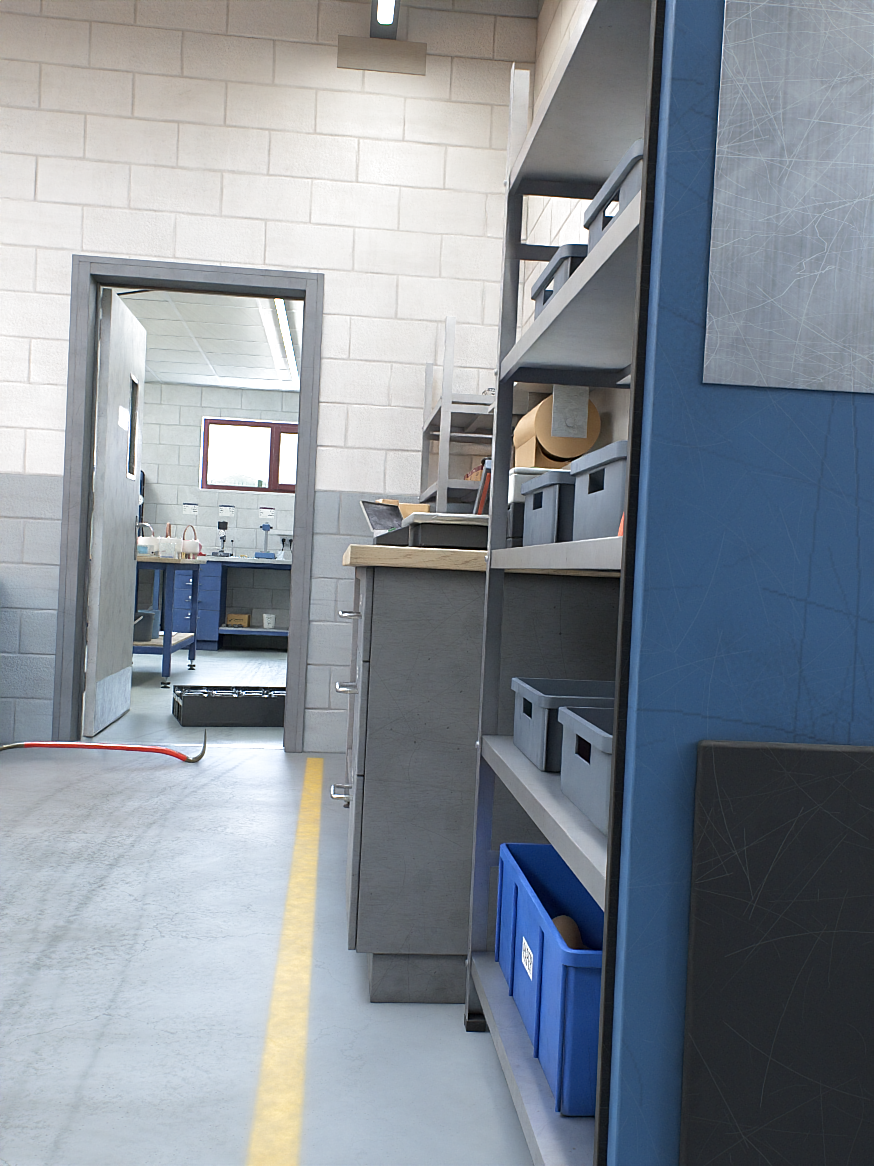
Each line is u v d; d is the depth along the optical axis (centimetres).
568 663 226.5
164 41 509.8
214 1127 173.6
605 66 166.6
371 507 343.6
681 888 54.8
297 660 518.0
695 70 54.2
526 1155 169.7
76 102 507.0
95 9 507.1
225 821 375.3
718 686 54.8
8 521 507.1
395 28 506.7
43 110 506.1
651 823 54.6
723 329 54.4
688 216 54.3
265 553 1108.0
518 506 227.2
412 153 520.2
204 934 261.5
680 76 54.2
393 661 223.5
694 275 54.4
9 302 505.7
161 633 851.3
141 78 509.3
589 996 152.1
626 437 308.5
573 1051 152.1
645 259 55.7
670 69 54.2
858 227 54.9
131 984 229.3
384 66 517.2
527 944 181.4
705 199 54.4
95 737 536.3
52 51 505.8
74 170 507.3
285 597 1155.6
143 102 509.5
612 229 126.9
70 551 508.4
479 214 523.3
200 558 1076.5
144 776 446.2
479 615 224.8
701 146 54.3
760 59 54.4
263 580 1153.4
